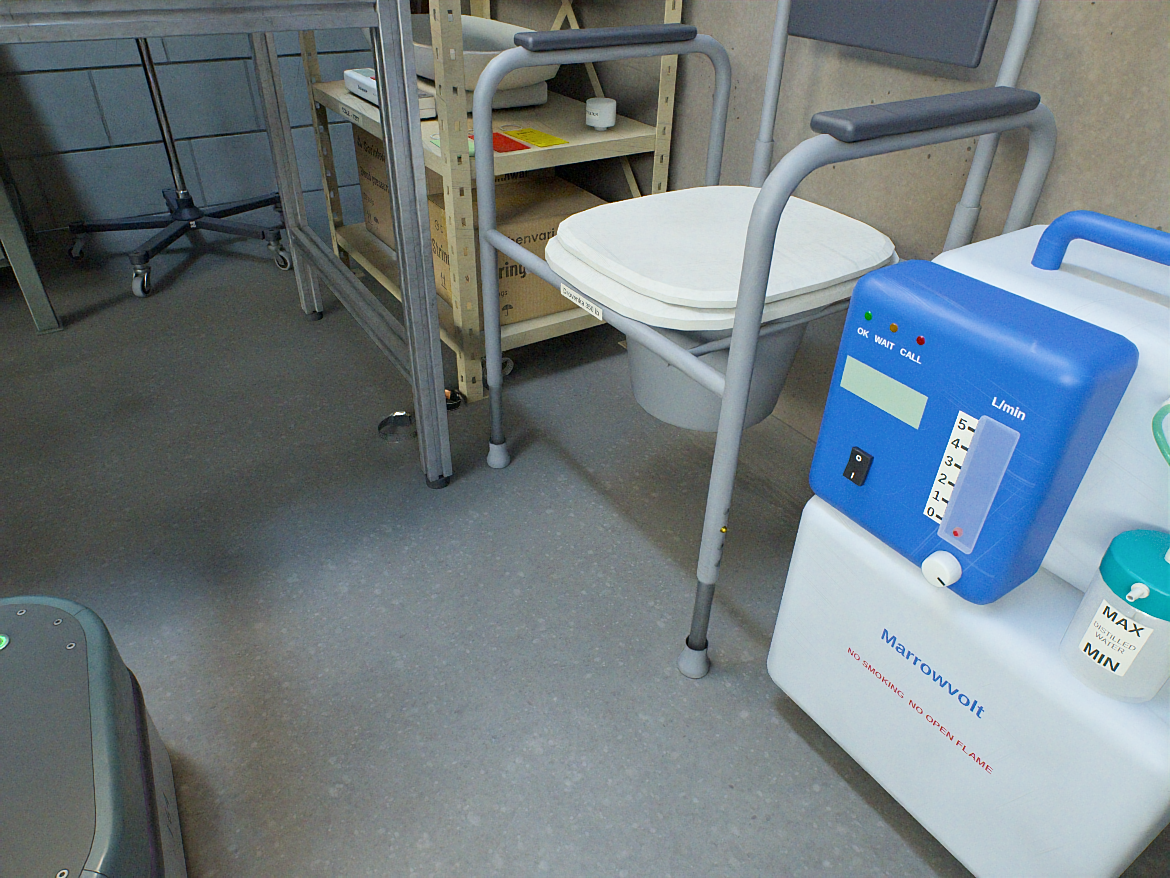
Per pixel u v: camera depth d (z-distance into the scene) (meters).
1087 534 0.625
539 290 1.517
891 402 0.636
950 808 0.719
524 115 1.536
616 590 1.105
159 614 1.048
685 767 0.881
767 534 1.212
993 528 0.593
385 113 0.966
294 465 1.328
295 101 2.391
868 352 0.641
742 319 0.709
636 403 1.519
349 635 1.026
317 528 1.197
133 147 2.218
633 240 0.972
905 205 1.129
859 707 0.783
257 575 1.112
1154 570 0.527
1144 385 0.557
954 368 0.579
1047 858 0.643
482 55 1.363
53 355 1.617
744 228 1.019
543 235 1.459
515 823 0.823
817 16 1.046
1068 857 0.625
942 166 1.065
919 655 0.694
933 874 0.790
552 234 1.468
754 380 1.014
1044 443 0.541
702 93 1.400
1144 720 0.559
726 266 0.910
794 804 0.848
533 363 1.640
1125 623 0.538
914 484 0.642
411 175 1.006
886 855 0.805
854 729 0.800
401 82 0.943
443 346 1.692
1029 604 0.647
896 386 0.627
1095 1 0.860
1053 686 0.594
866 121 0.647
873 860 0.801
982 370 0.561
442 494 1.273
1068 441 0.540
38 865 0.541
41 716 0.638
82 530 1.180
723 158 1.404
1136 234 0.579
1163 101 0.836
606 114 1.421
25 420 1.419
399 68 0.934
